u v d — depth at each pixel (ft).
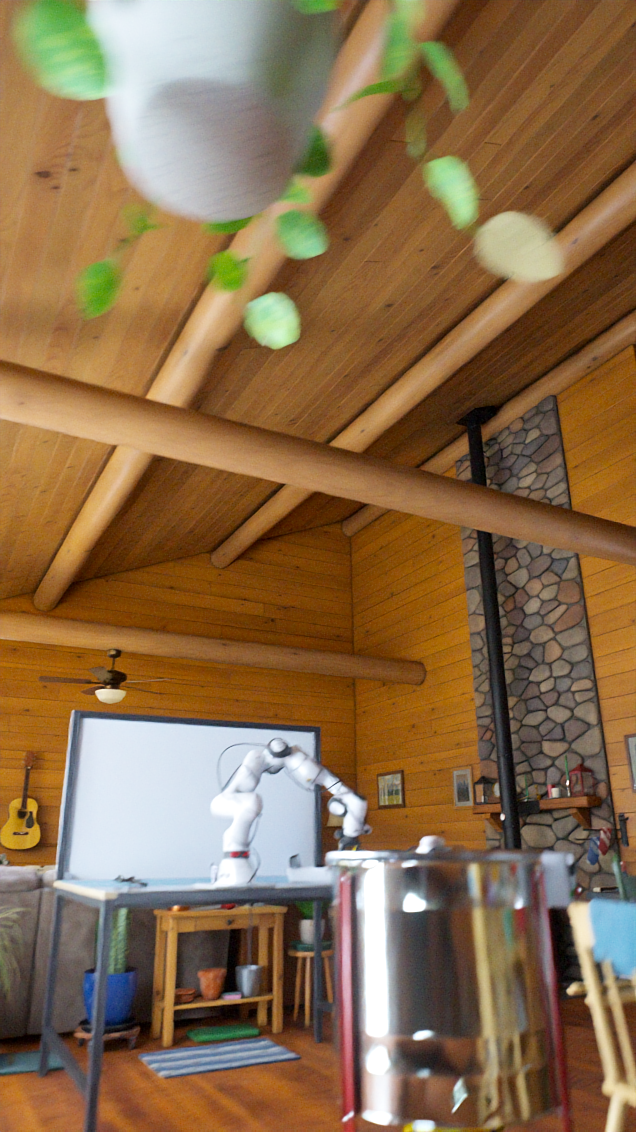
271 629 32.195
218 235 11.655
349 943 6.689
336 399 20.250
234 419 19.018
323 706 32.208
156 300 12.739
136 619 29.473
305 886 10.774
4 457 16.356
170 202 2.341
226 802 11.135
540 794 22.305
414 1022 6.188
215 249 11.970
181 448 11.843
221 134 2.117
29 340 12.510
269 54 2.033
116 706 28.027
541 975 6.602
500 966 6.338
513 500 14.810
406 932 6.441
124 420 11.314
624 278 19.333
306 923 16.124
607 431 22.509
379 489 13.402
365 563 34.157
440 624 28.380
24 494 18.740
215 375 16.262
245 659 25.426
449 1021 6.133
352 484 13.161
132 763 14.340
